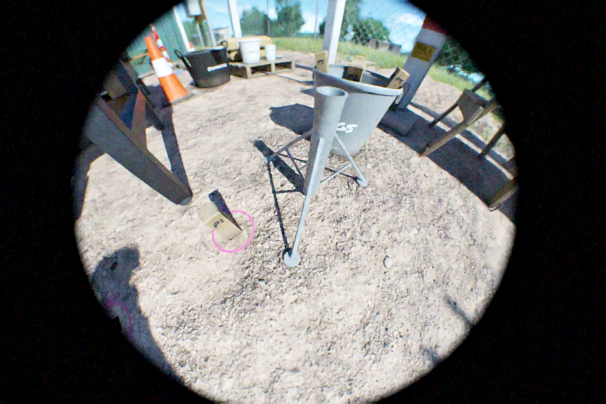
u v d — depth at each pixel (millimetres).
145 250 264
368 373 160
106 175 397
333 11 755
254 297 238
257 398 136
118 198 340
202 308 216
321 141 200
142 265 243
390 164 470
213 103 740
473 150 640
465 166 519
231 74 1226
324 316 223
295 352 186
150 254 260
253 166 432
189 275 248
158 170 233
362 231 324
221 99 775
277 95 803
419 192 402
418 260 280
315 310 229
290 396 141
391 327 204
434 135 664
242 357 175
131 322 172
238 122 592
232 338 192
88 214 292
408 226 332
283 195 375
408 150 535
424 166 482
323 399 138
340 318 220
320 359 179
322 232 320
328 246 302
